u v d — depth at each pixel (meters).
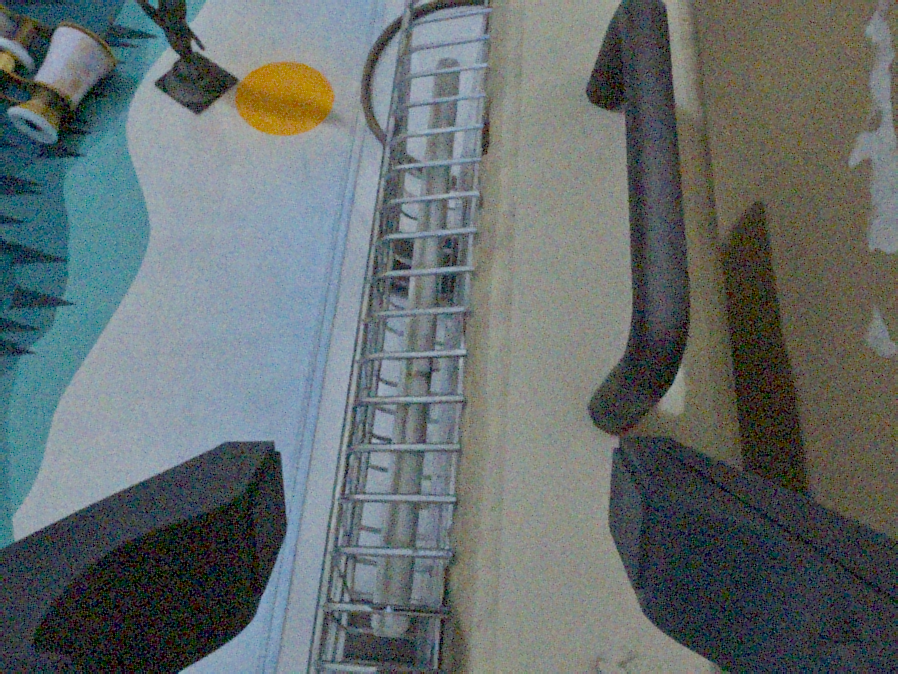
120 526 0.091
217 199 0.419
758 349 0.328
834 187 0.280
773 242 0.324
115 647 0.087
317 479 0.356
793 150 0.315
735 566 0.092
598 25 0.225
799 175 0.307
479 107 0.226
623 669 0.146
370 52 0.473
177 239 0.406
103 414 0.360
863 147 0.263
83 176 0.418
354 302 0.400
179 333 0.382
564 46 0.220
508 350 0.174
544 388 0.171
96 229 0.404
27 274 0.389
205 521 0.095
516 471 0.161
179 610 0.095
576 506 0.159
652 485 0.102
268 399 0.370
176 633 0.095
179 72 0.443
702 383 0.175
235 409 0.367
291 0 0.493
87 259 0.396
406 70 0.257
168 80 0.447
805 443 0.281
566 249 0.188
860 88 0.269
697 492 0.099
